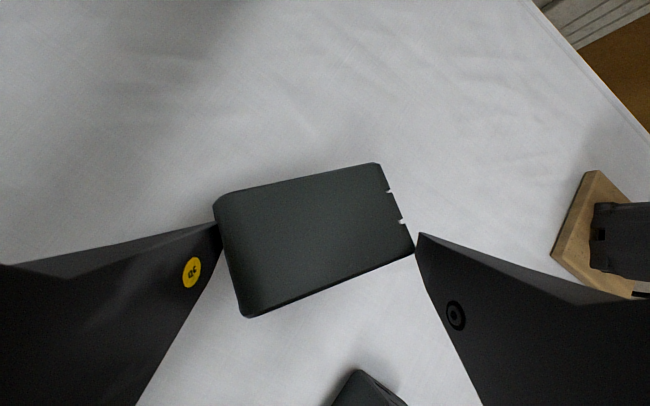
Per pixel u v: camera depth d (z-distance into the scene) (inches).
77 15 5.24
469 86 7.90
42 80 5.04
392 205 3.91
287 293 3.07
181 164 5.64
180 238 2.83
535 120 8.60
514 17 8.54
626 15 11.25
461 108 7.78
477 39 8.07
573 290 2.11
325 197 3.60
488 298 2.58
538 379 2.09
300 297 3.13
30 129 4.96
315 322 6.30
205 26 5.90
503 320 2.41
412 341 7.00
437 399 7.14
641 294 9.79
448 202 7.51
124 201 5.33
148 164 5.47
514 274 2.39
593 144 9.34
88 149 5.19
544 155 8.65
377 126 6.99
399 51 7.28
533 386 2.13
